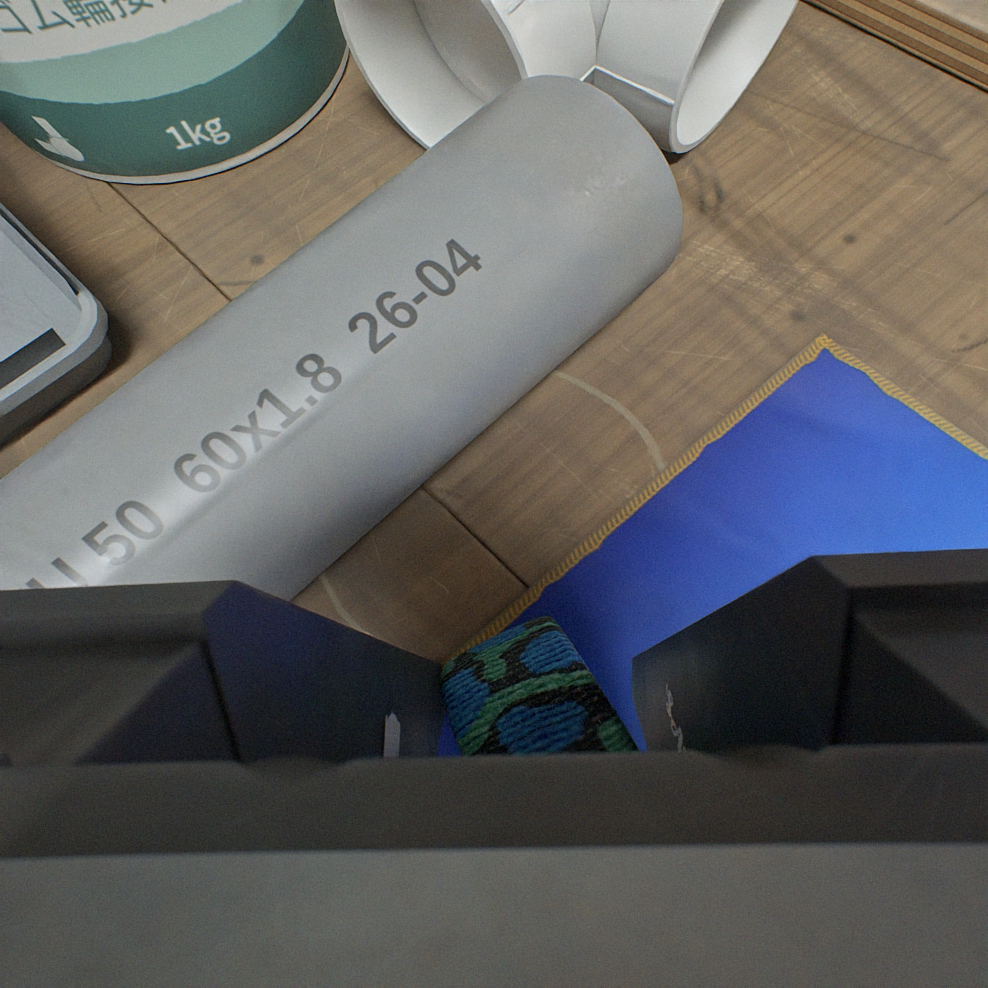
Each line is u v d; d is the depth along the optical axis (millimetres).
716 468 159
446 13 178
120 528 104
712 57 186
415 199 118
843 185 182
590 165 120
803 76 194
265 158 196
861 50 195
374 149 195
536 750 97
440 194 117
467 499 162
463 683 109
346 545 132
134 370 178
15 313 181
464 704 105
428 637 152
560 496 160
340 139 197
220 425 107
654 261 139
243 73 170
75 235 192
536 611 152
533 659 108
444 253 114
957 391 162
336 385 111
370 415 114
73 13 142
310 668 54
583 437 165
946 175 181
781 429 161
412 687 95
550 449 164
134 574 105
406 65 182
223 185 194
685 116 188
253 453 108
